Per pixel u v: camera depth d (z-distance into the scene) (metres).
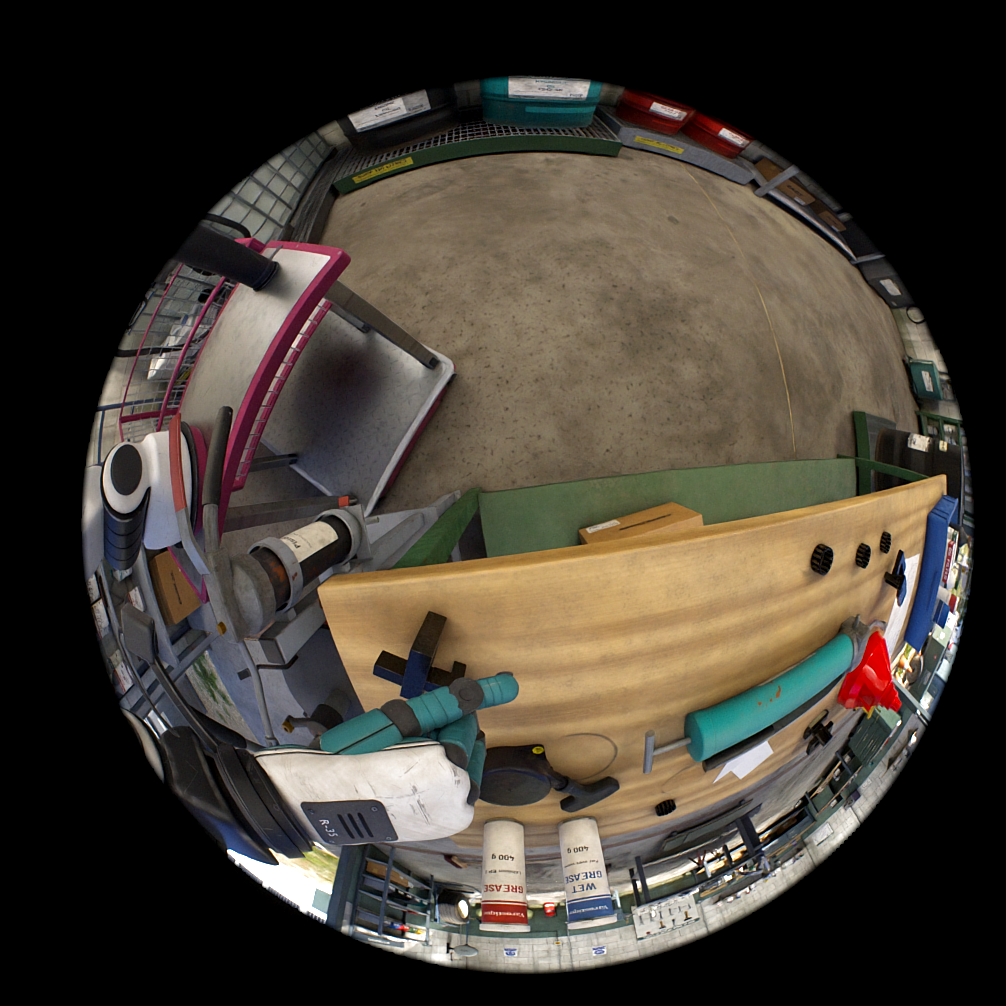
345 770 0.098
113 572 0.369
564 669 0.292
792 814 2.245
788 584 0.286
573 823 0.338
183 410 0.268
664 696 0.304
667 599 0.281
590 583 0.276
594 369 1.104
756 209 0.837
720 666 0.301
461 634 0.282
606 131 0.621
